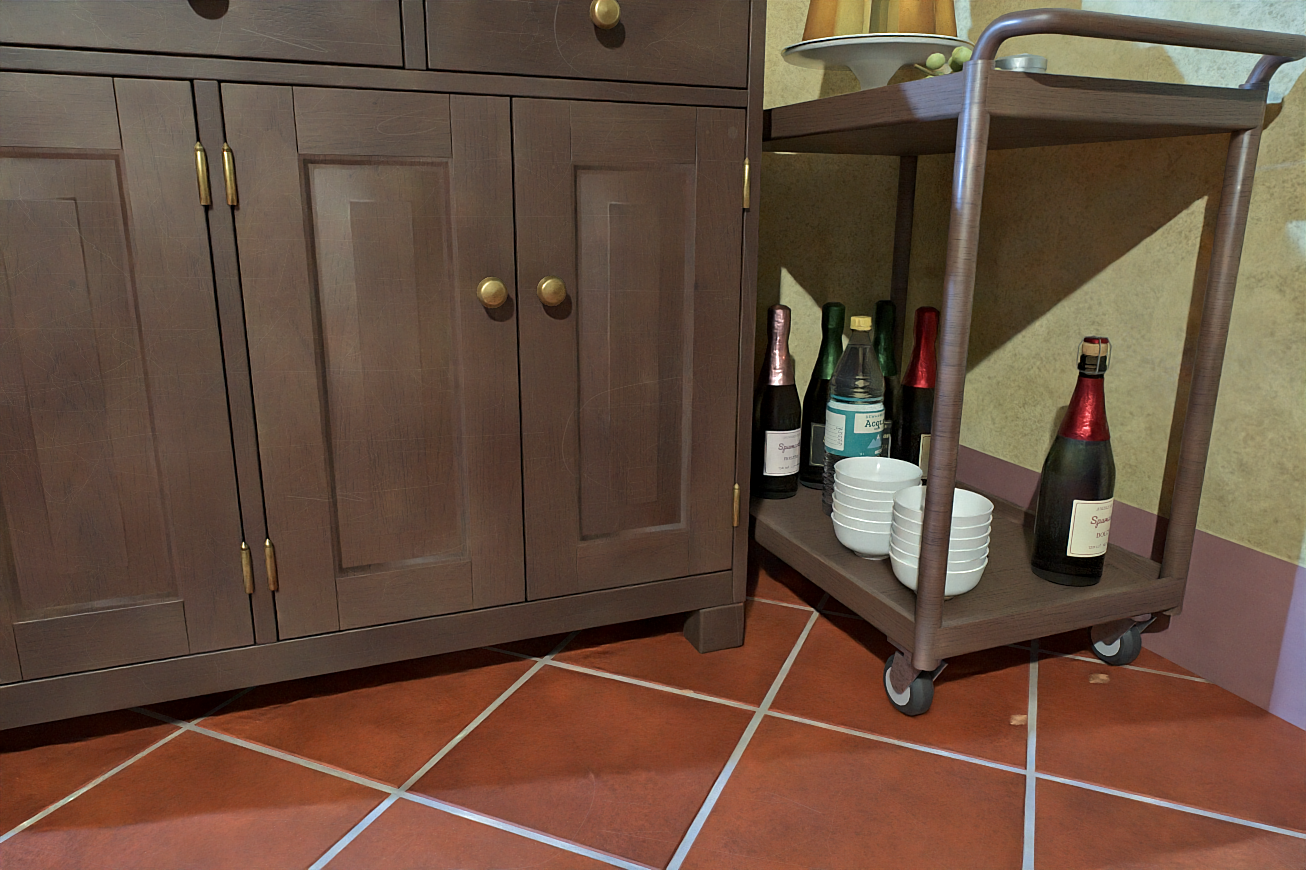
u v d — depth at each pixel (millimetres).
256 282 916
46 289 851
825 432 1399
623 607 1168
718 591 1218
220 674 995
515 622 1115
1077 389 1128
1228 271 1038
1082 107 900
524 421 1058
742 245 1113
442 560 1062
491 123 966
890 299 1621
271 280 921
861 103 1016
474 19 935
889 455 1495
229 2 851
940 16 1249
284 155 899
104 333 879
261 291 920
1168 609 1146
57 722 1063
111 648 946
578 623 1148
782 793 944
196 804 921
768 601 1405
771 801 931
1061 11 798
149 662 965
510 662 1210
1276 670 1091
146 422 916
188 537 949
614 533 1144
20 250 836
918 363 1442
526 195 998
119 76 841
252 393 961
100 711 957
